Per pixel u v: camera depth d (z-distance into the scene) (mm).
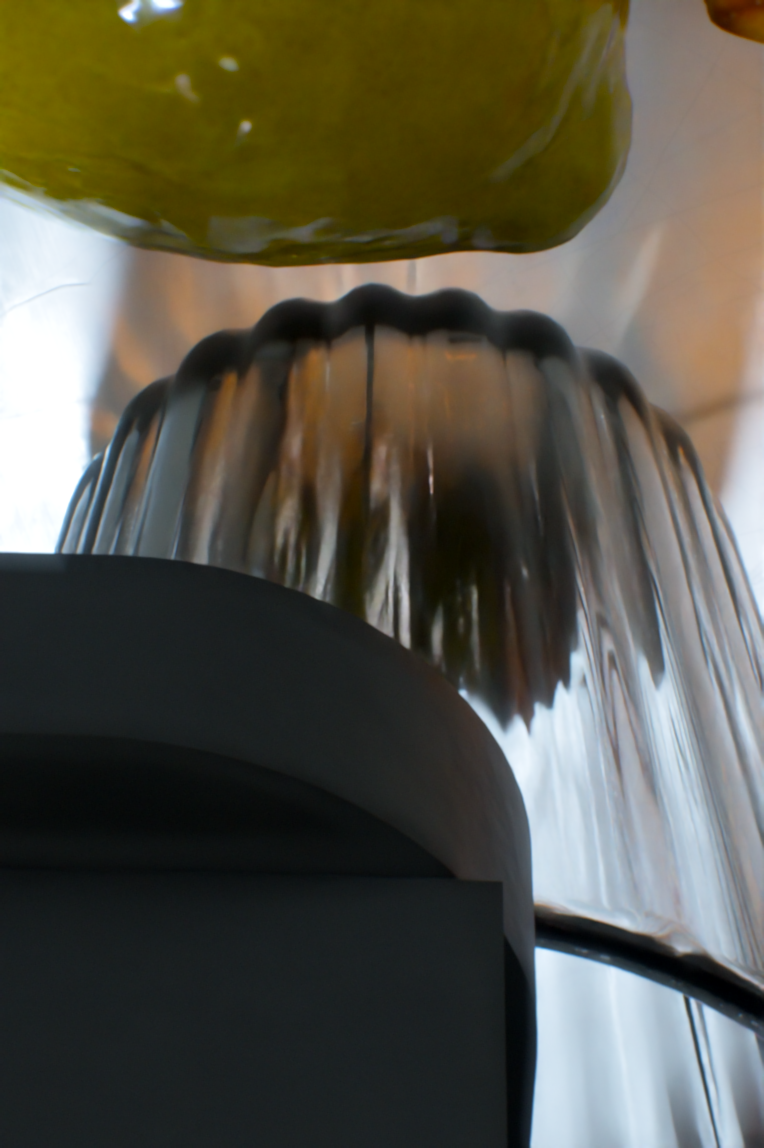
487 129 144
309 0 130
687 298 199
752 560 214
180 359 202
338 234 148
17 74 132
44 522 211
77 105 134
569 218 157
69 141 137
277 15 130
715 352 202
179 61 131
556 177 153
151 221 145
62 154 138
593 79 151
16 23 129
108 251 197
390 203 146
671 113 191
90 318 200
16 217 195
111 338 201
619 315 200
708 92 190
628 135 158
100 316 200
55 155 138
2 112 136
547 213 156
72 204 145
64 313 200
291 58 132
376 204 146
